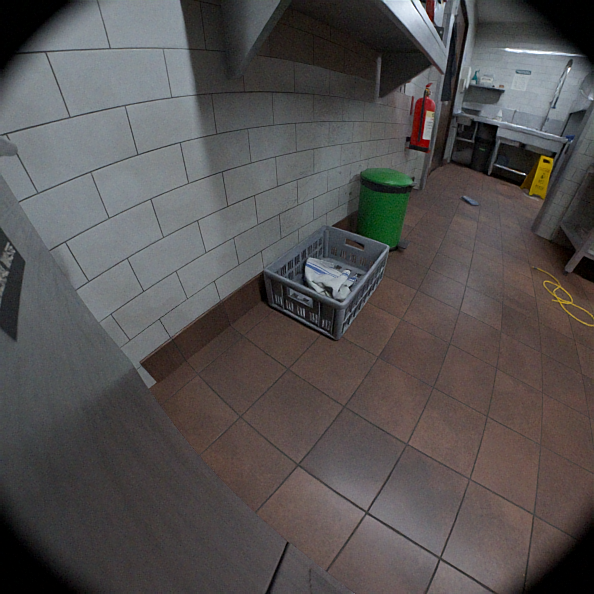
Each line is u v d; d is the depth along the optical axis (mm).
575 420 461
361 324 823
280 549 214
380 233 1090
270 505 423
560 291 918
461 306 868
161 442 242
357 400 620
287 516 404
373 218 1057
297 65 532
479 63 2446
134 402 273
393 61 760
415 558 316
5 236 141
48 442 69
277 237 847
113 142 322
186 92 374
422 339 761
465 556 301
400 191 934
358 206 1134
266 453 518
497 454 449
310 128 712
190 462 282
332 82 669
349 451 516
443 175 2596
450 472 442
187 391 639
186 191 500
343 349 749
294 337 790
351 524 385
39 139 227
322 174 885
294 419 586
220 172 548
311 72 582
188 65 343
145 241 472
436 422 546
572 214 1175
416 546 334
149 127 359
